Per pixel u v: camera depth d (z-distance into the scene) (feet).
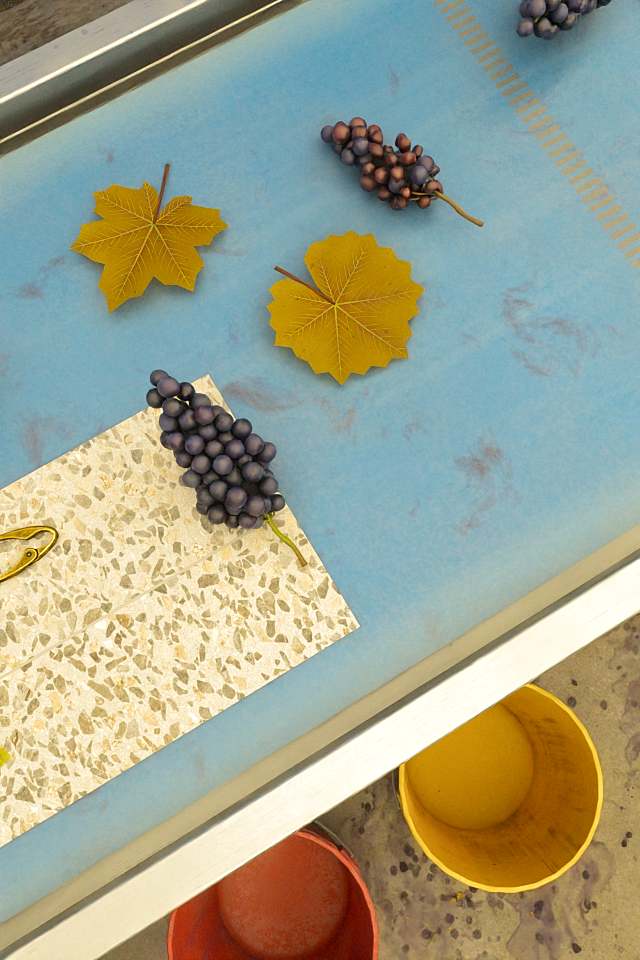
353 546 1.800
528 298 1.933
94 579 1.781
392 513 1.817
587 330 1.914
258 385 1.888
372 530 1.808
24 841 1.665
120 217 1.975
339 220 1.983
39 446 1.857
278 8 2.164
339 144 1.989
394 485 1.831
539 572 1.785
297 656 1.741
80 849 1.661
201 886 1.547
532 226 1.977
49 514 1.815
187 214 1.975
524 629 1.657
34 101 1.997
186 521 1.810
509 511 1.816
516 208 1.988
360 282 1.925
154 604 1.768
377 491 1.828
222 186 2.007
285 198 1.998
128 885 1.549
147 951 4.346
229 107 2.058
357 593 1.777
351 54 2.091
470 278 1.946
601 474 1.834
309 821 1.574
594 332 1.913
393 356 1.886
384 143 2.031
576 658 4.680
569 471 1.836
